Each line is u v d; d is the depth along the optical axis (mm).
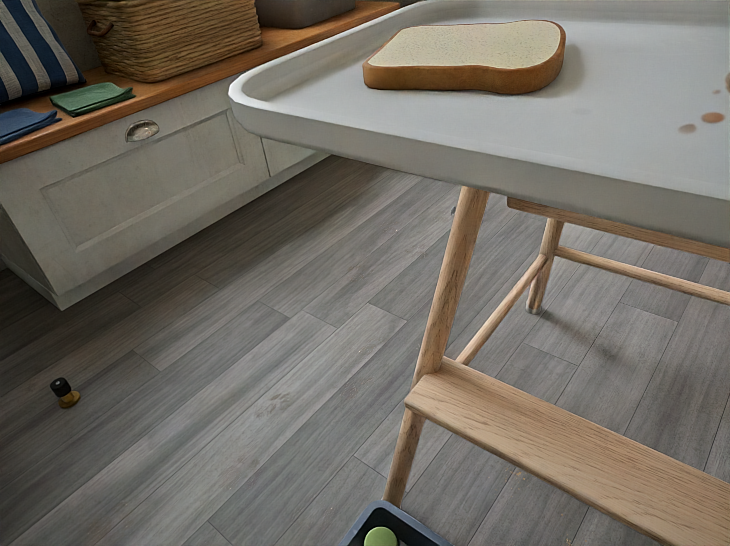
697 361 1044
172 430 1040
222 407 1073
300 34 1681
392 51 326
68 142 1224
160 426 1051
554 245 998
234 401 1083
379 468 926
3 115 1234
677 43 320
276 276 1418
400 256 1434
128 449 1015
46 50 1348
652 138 222
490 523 830
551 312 1197
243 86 298
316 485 913
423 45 330
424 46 327
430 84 297
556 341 1124
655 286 1232
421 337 1176
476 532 821
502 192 202
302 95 316
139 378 1164
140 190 1411
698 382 1004
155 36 1354
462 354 842
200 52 1460
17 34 1305
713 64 285
